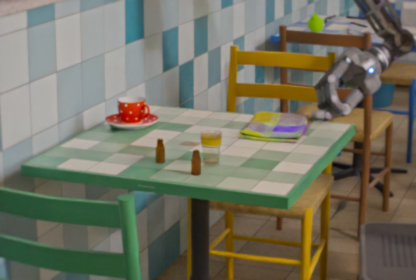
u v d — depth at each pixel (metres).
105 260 1.883
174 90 3.571
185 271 3.642
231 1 4.056
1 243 1.966
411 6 4.597
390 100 6.148
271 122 2.779
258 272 3.634
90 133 2.710
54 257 1.910
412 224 3.315
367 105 3.782
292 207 2.999
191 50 3.689
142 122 2.796
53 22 2.688
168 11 3.443
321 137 2.674
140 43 3.249
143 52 3.280
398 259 3.012
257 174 2.351
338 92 3.809
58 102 2.765
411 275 2.893
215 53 3.938
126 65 3.165
